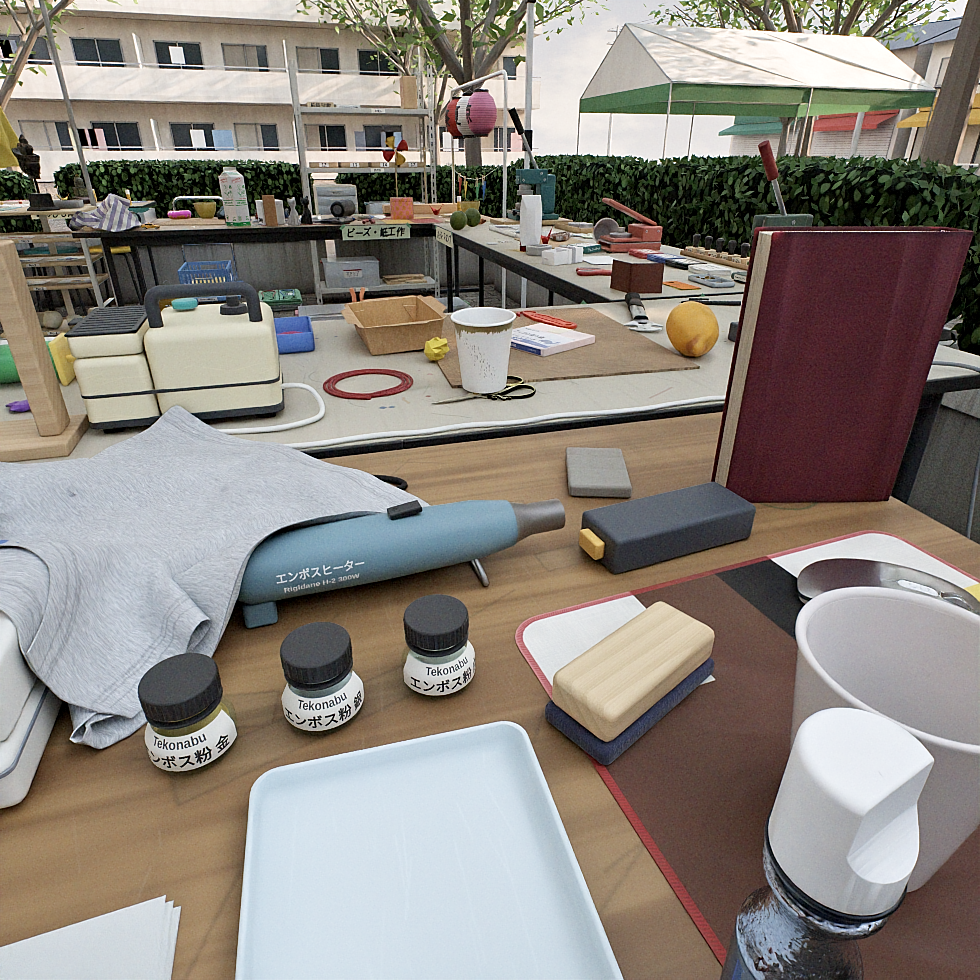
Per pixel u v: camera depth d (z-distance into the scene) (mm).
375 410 767
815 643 281
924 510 1762
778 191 1451
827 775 130
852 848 130
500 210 5257
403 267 5180
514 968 238
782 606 432
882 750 134
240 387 712
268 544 397
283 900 259
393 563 416
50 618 334
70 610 351
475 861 274
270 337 704
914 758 132
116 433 703
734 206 2386
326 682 327
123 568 398
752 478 552
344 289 4636
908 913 257
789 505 559
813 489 557
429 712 351
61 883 268
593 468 597
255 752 327
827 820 130
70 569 362
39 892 265
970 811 227
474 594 445
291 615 425
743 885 267
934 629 277
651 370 899
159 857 278
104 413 683
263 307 773
